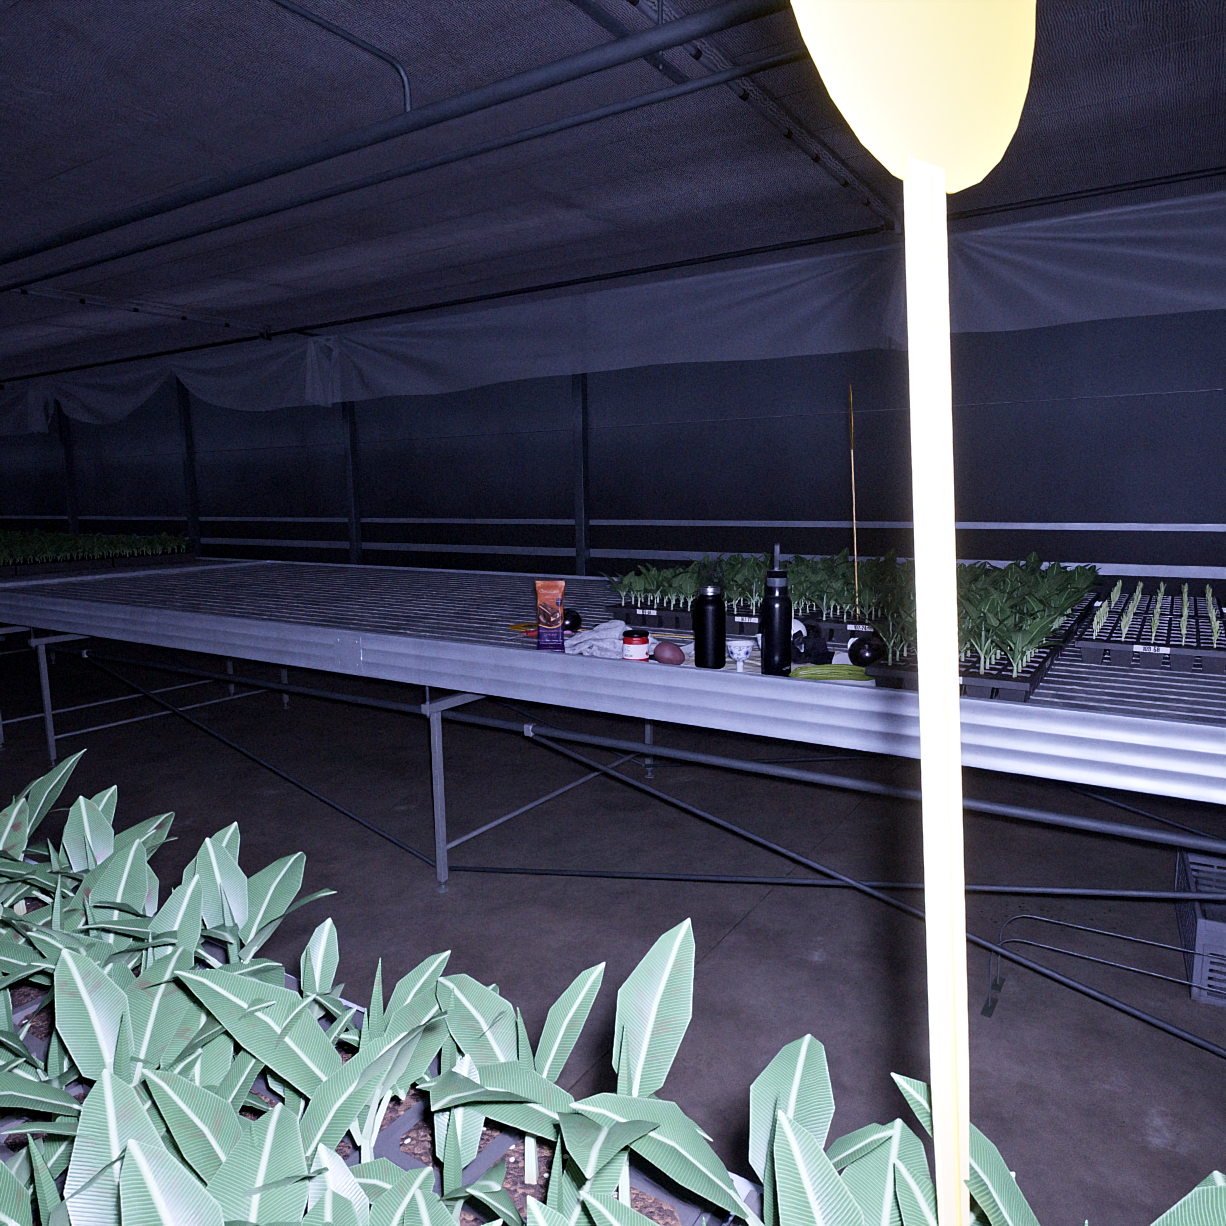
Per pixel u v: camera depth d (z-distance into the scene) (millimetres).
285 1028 455
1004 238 5209
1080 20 2927
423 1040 496
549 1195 385
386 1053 419
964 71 305
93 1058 468
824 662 2106
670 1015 450
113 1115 393
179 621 3081
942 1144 317
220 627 2952
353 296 6812
